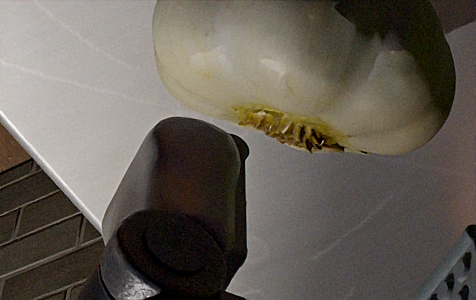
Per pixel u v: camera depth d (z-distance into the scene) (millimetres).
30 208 1322
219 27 169
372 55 162
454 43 200
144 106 224
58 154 237
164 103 223
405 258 237
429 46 162
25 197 1347
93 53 219
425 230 231
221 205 131
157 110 224
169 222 125
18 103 230
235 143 142
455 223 228
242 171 138
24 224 1306
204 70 174
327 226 235
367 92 164
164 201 130
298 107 169
